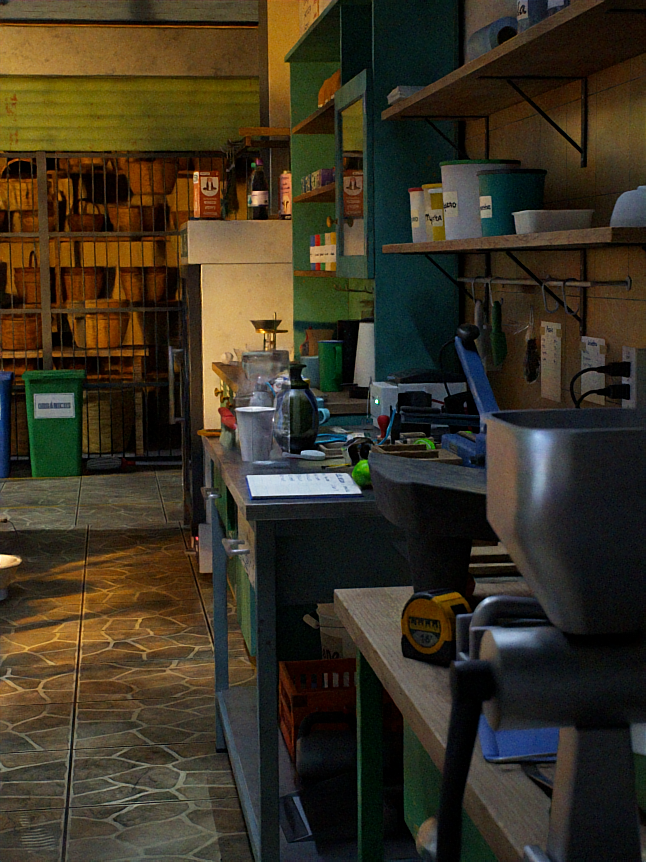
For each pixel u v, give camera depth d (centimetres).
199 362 617.1
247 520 275.7
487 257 394.1
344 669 372.3
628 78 286.6
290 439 343.9
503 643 99.6
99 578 637.8
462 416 347.4
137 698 460.0
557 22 243.6
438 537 182.3
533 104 310.5
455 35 412.8
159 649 518.4
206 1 756.6
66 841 346.4
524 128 358.1
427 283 418.7
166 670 491.4
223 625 404.0
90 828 354.2
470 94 340.5
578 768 101.1
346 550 284.7
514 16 364.3
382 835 201.3
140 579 634.8
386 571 286.1
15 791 379.9
